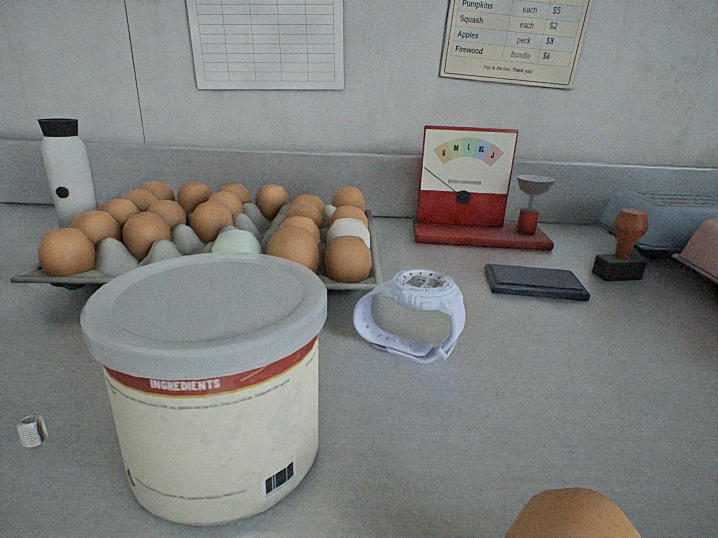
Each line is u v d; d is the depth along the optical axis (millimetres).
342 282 378
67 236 371
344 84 611
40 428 228
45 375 286
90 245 386
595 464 234
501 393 286
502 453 238
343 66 599
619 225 451
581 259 525
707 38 587
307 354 193
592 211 656
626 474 228
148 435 173
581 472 228
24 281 362
